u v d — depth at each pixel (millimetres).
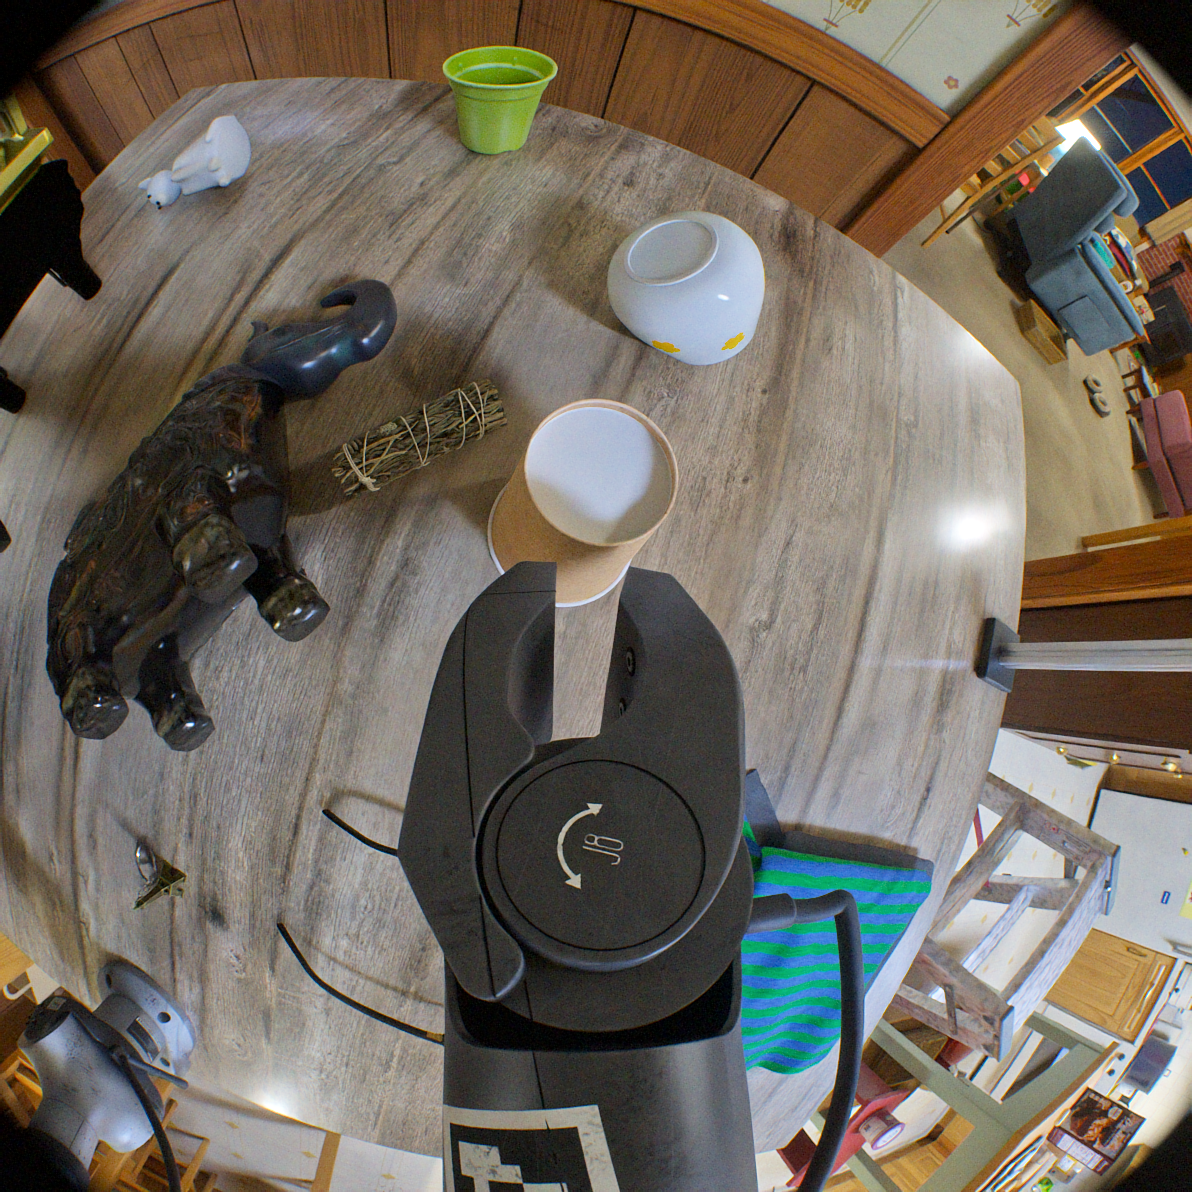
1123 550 832
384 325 228
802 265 351
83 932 182
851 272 366
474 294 287
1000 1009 395
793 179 407
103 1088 84
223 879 226
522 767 89
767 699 310
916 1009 641
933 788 341
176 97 271
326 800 249
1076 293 1346
